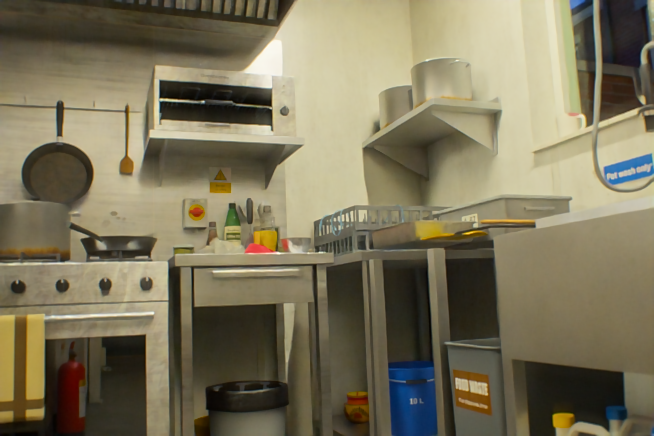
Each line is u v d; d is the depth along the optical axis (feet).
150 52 9.186
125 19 8.982
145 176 8.915
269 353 9.189
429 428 7.674
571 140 7.083
